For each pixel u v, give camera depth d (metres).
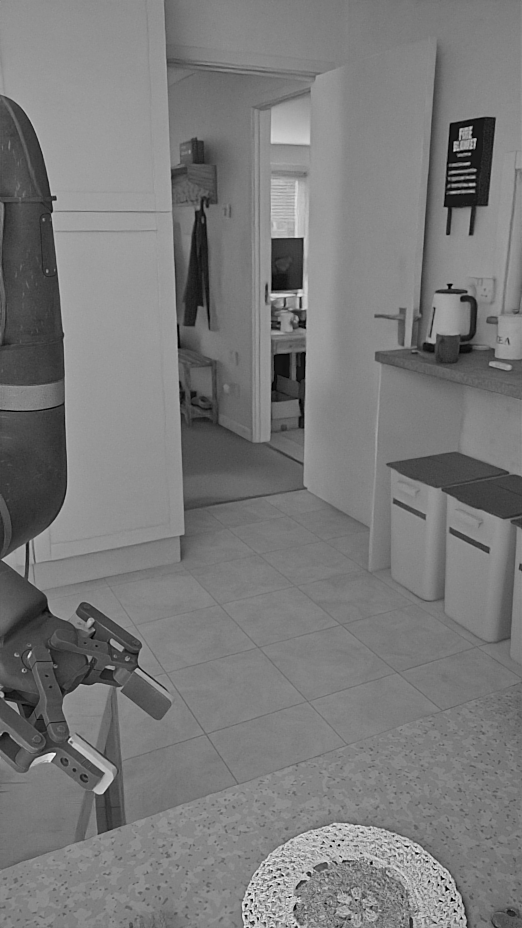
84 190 2.444
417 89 2.693
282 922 0.472
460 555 2.510
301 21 3.186
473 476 2.660
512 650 2.362
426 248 3.029
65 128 2.365
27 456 0.873
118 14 2.340
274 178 10.008
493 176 2.649
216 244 4.906
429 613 2.667
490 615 2.438
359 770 0.610
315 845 0.531
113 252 2.544
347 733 2.034
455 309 2.599
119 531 2.856
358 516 3.480
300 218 10.351
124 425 2.742
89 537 2.806
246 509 3.662
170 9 2.935
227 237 4.736
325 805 0.573
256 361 4.633
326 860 0.518
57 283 0.862
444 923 0.471
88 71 2.348
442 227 2.926
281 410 4.988
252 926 0.471
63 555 2.771
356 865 0.513
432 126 2.894
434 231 2.971
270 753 1.957
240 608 2.706
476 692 2.212
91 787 0.457
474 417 2.918
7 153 0.770
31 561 2.720
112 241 2.532
